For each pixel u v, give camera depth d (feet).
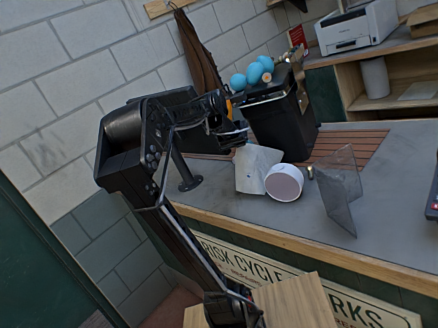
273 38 8.823
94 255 5.790
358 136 3.564
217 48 7.472
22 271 5.355
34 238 5.447
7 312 5.245
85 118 5.540
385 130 3.441
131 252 6.296
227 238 3.822
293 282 2.522
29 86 4.946
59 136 5.275
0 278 5.151
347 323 3.000
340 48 7.168
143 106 1.402
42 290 5.580
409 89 7.254
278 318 2.302
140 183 1.304
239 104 3.390
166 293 6.905
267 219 2.950
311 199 2.941
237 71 7.967
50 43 5.106
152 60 6.345
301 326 2.178
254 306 1.818
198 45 6.503
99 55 5.639
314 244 2.444
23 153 4.942
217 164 4.504
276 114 3.334
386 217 2.384
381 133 3.421
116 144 1.462
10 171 4.840
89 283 5.951
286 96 3.184
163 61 6.516
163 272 6.817
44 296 5.608
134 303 6.395
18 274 5.319
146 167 1.259
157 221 1.449
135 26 6.072
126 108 1.434
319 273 2.878
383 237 2.236
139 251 6.401
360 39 6.763
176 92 3.408
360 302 2.654
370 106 7.317
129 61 6.020
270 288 2.563
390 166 2.890
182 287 6.952
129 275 6.283
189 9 6.874
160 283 6.786
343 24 6.828
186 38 6.384
